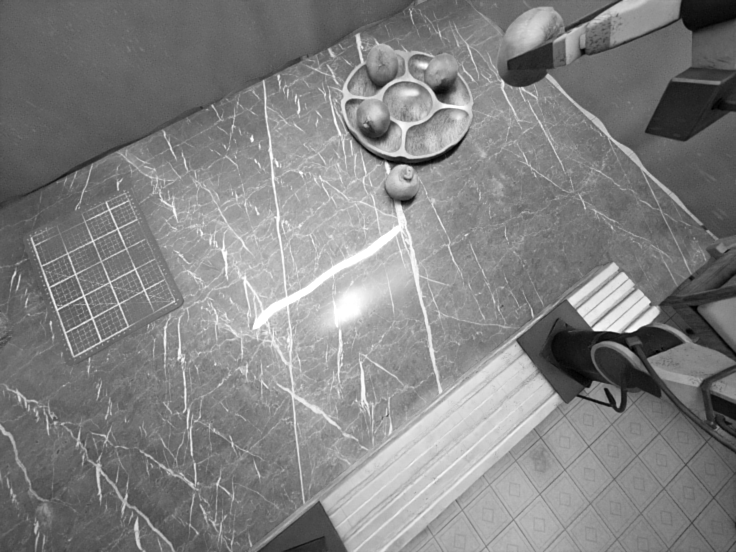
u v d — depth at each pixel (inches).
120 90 19.22
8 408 17.18
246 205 21.21
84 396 17.49
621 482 42.08
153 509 16.10
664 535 40.51
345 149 22.79
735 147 18.39
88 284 19.20
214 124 22.99
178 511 16.12
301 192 21.65
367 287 19.89
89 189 21.12
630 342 11.86
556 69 24.85
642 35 7.82
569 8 21.58
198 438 17.10
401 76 24.16
